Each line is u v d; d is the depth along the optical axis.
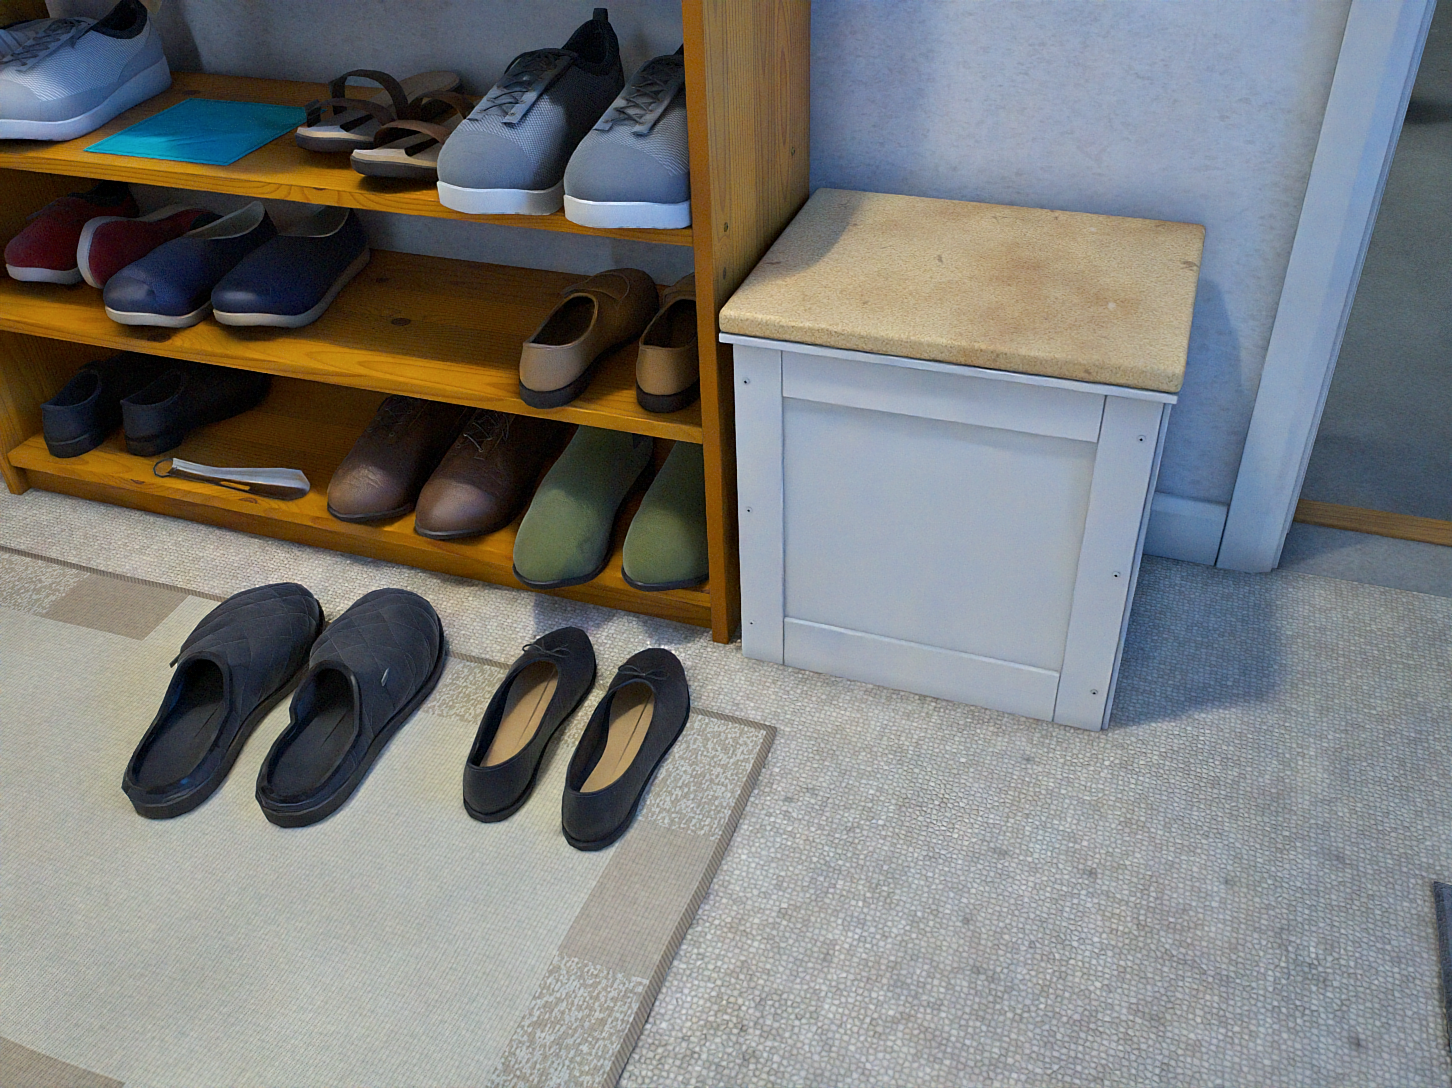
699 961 1.050
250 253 1.439
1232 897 1.082
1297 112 1.170
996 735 1.245
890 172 1.334
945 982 1.026
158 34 1.551
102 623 1.428
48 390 1.664
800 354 1.119
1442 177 2.346
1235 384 1.335
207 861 1.148
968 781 1.198
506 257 1.560
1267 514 1.387
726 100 1.073
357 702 1.221
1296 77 1.154
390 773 1.227
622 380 1.303
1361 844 1.122
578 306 1.405
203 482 1.547
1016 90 1.244
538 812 1.181
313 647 1.277
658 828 1.160
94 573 1.504
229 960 1.062
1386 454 1.617
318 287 1.432
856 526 1.211
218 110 1.412
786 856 1.134
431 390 1.312
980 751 1.228
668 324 1.360
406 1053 0.988
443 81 1.396
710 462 1.235
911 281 1.146
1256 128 1.189
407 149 1.215
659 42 1.340
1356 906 1.070
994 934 1.061
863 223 1.255
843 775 1.210
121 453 1.609
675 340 1.339
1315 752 1.212
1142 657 1.327
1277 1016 0.991
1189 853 1.121
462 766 1.231
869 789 1.194
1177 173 1.236
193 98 1.452
